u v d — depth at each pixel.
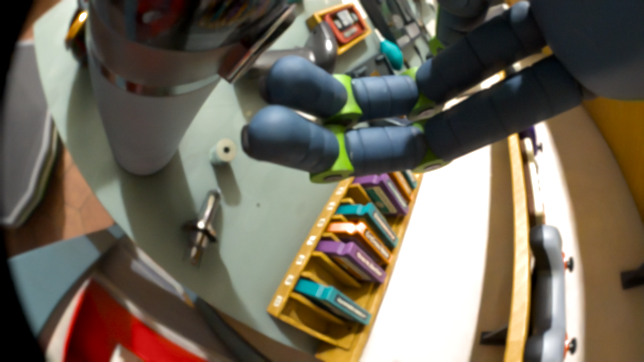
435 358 0.245
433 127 0.079
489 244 0.344
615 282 0.193
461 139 0.074
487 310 0.267
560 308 0.167
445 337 0.264
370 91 0.075
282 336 0.252
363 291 0.338
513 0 0.964
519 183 0.253
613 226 0.244
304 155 0.056
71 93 0.071
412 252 0.406
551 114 0.059
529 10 0.053
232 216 0.241
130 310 0.142
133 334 0.106
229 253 0.227
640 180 0.215
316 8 0.414
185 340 0.200
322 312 0.274
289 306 0.269
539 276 0.202
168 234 0.170
